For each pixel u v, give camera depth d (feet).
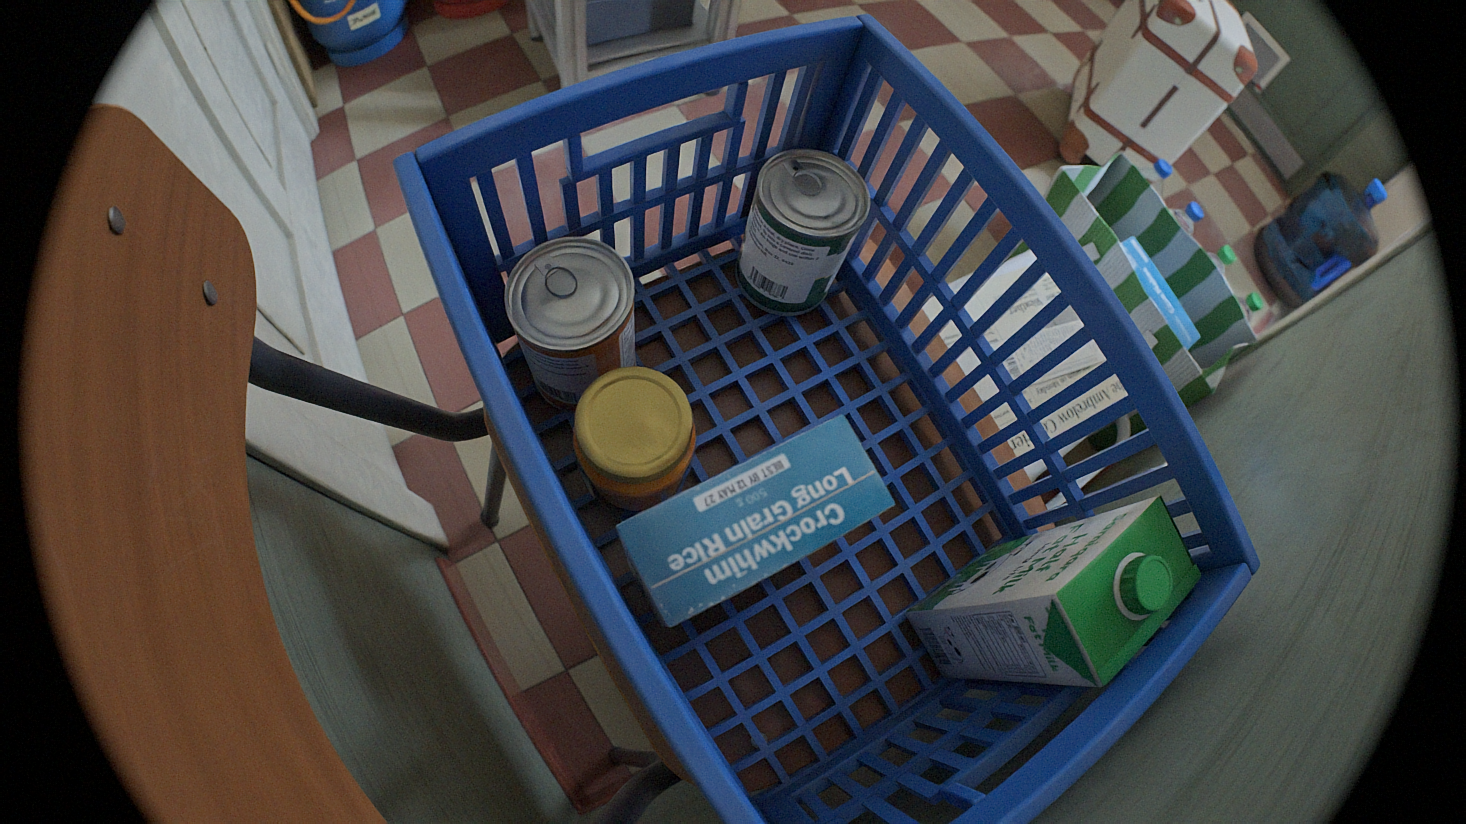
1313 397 1.458
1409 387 0.881
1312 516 0.917
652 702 0.668
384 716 1.197
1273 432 1.534
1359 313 1.656
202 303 0.617
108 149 0.386
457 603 2.417
